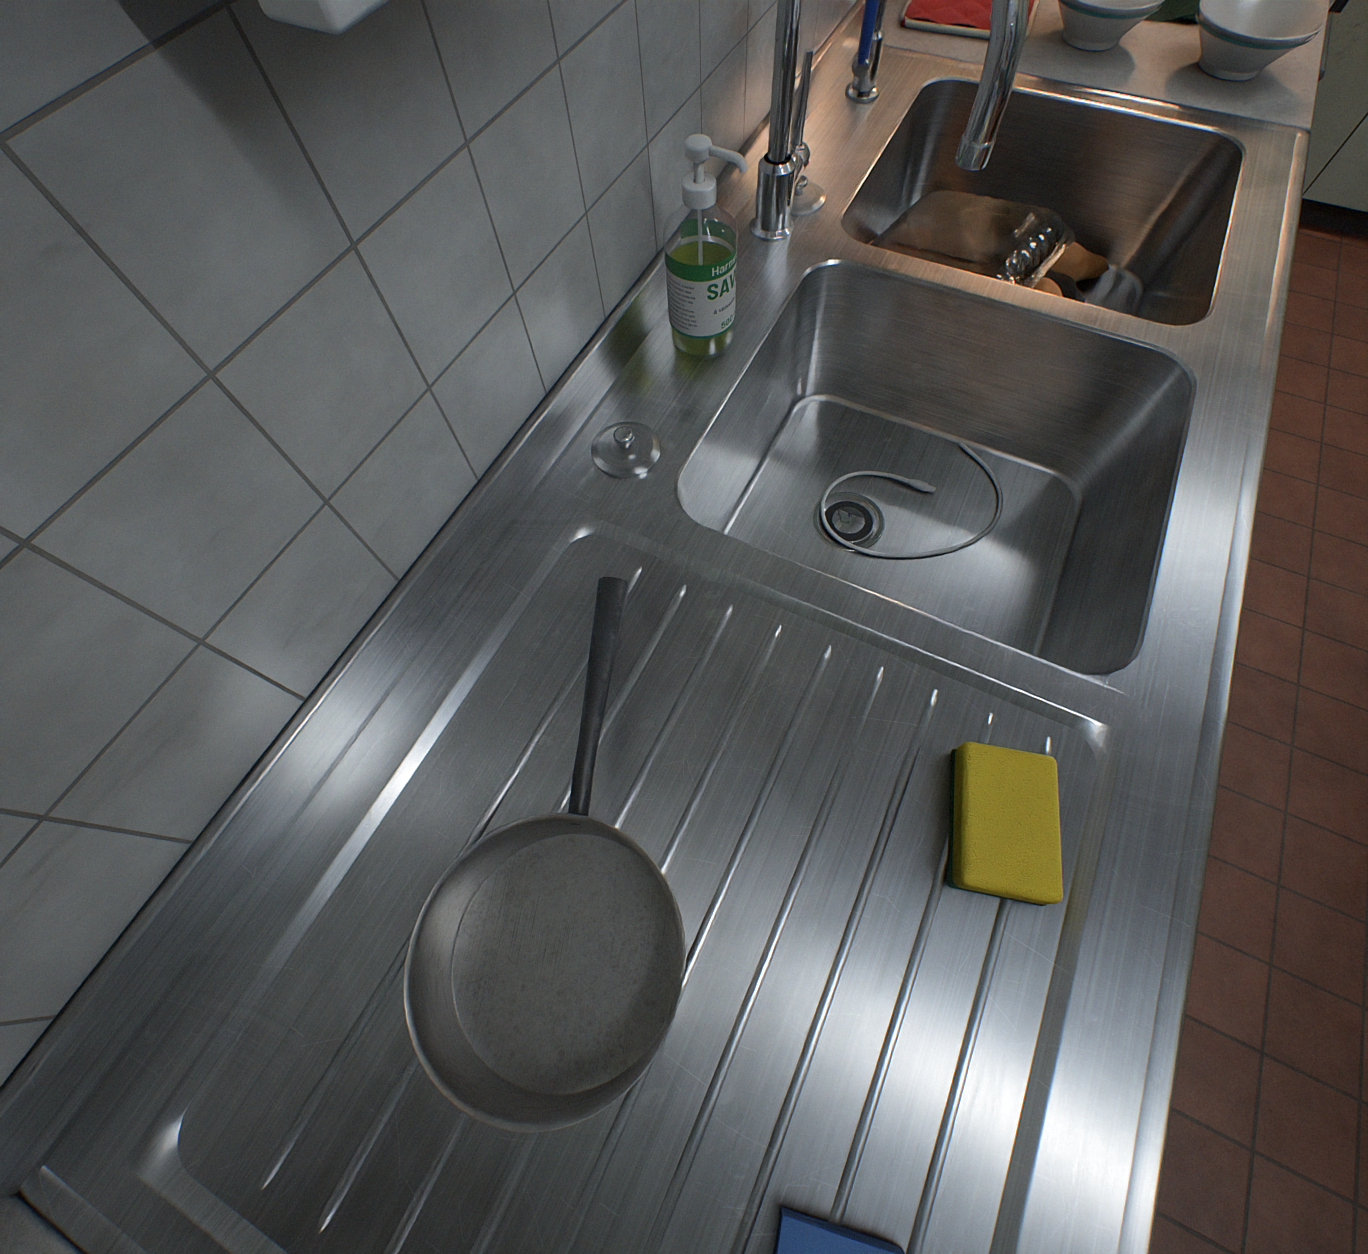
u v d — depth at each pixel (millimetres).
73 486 289
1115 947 441
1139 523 644
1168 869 462
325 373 382
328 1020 441
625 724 528
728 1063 422
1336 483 1702
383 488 461
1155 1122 397
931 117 983
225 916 466
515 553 597
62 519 290
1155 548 588
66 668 316
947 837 481
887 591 794
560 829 461
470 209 433
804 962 448
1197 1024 1183
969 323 760
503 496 584
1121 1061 413
